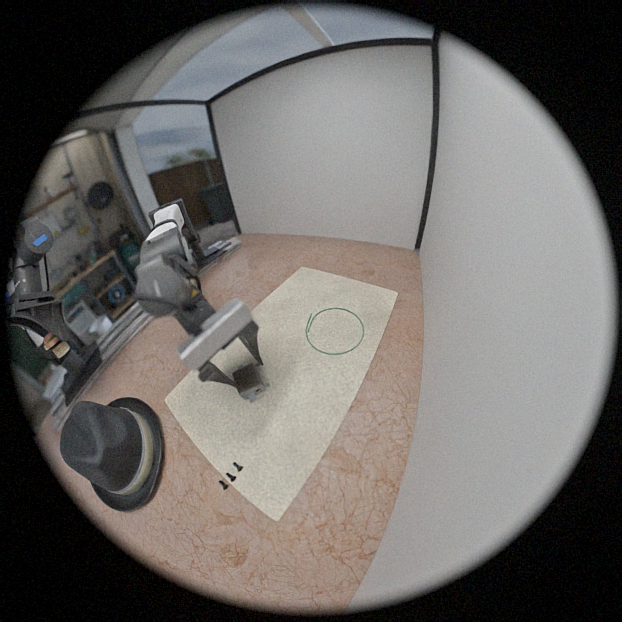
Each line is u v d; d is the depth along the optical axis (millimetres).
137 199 1366
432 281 373
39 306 107
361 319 409
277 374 328
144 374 336
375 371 317
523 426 53
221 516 149
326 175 596
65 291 880
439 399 187
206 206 3885
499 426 73
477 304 155
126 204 1538
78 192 899
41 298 125
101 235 1364
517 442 51
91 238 1259
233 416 270
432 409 196
